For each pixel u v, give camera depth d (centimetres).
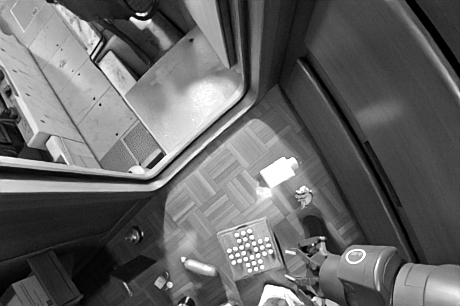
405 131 22.4
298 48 36.8
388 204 34.9
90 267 72.1
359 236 54.5
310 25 27.6
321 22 25.2
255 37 31.7
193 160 62.6
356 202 46.1
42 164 28.1
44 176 27.1
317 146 55.8
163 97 84.4
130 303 69.3
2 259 30.8
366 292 15.3
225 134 60.5
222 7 33.3
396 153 25.8
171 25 126.5
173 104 83.6
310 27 27.9
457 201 19.7
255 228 56.4
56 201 28.9
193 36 81.0
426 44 15.1
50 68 142.7
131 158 129.0
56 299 36.0
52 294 36.0
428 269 13.0
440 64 15.0
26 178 24.0
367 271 15.2
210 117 59.6
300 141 56.7
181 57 82.3
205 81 80.7
